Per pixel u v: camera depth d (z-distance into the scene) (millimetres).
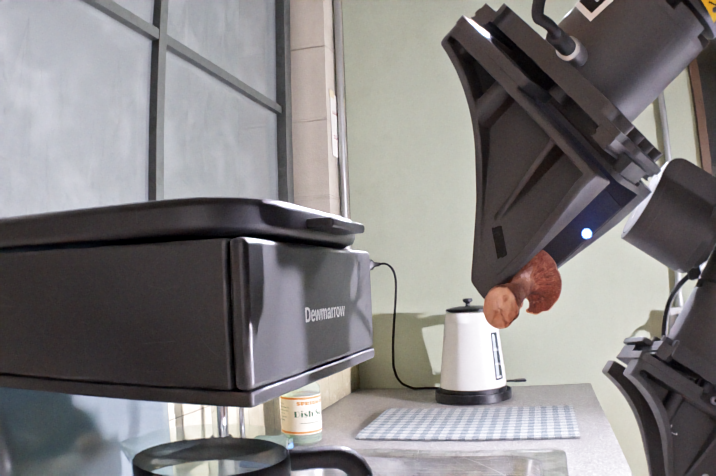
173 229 308
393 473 998
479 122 280
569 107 274
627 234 423
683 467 372
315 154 1625
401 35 1764
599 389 1555
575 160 244
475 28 276
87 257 321
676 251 406
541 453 950
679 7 239
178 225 307
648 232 411
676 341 370
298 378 339
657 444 413
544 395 1445
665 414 368
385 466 1003
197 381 296
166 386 302
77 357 319
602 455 910
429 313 1689
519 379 1465
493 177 286
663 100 1541
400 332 1706
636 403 423
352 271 439
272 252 320
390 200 1739
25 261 335
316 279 374
